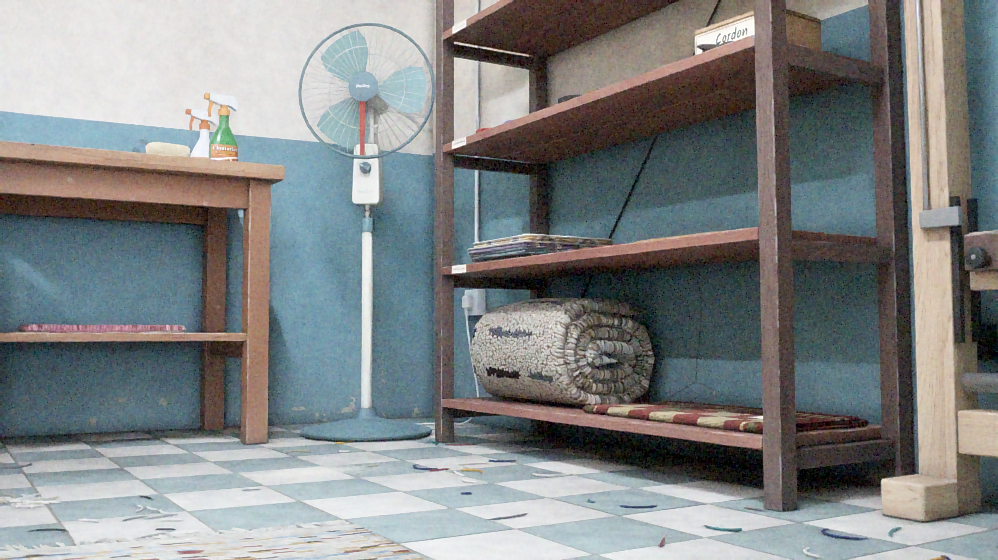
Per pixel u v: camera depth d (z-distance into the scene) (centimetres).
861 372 187.8
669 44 240.0
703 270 226.8
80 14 289.2
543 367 225.3
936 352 156.6
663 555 127.7
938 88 157.8
